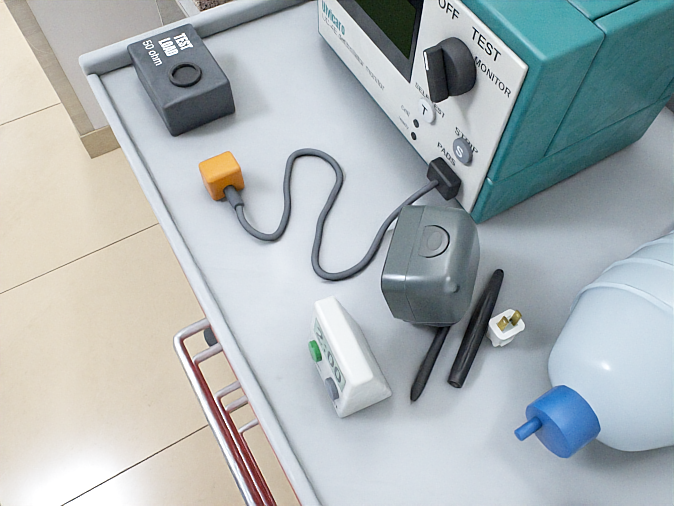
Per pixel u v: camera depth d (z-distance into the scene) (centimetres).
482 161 45.7
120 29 147.5
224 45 64.3
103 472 131.1
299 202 53.9
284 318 48.1
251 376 44.9
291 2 67.2
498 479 42.1
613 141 53.4
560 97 40.2
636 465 42.7
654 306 35.8
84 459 132.5
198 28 63.4
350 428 43.8
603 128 49.8
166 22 148.2
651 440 35.6
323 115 59.3
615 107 47.0
